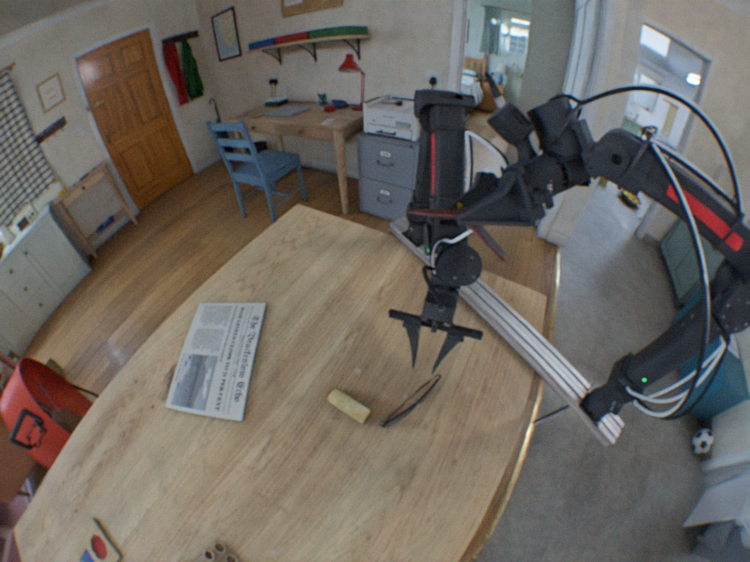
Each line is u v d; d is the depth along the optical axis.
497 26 3.338
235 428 0.434
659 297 1.387
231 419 0.441
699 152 0.942
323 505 0.344
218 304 0.632
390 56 1.559
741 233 0.082
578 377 0.432
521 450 0.933
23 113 0.740
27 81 0.635
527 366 0.496
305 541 0.296
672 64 1.293
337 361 0.535
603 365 1.139
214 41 2.072
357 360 0.535
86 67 1.153
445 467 0.381
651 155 0.159
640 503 0.518
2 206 0.854
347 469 0.389
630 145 0.176
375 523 0.321
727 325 0.108
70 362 1.190
